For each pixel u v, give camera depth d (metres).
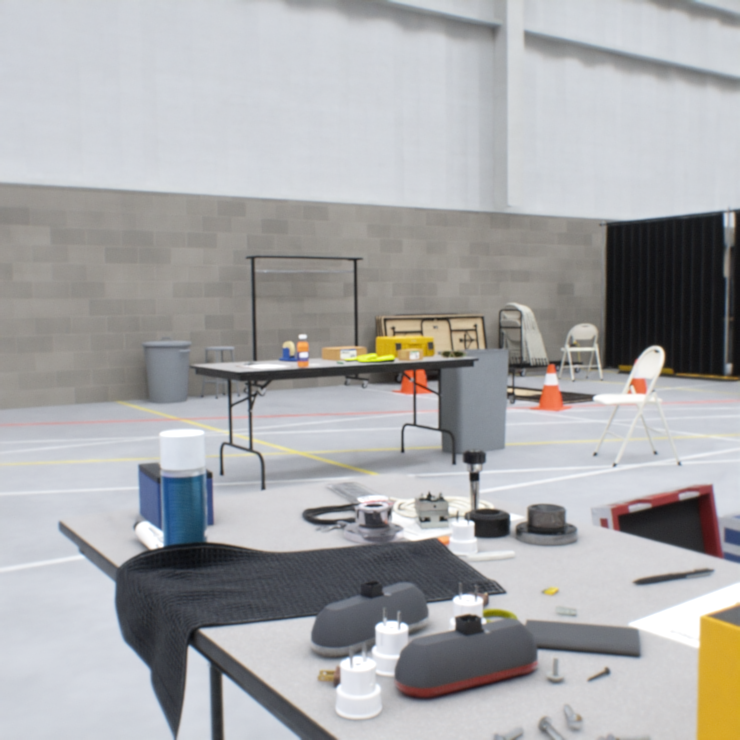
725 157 16.740
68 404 10.173
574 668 0.930
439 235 12.949
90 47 10.206
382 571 1.267
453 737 0.785
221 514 1.634
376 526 1.448
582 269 14.611
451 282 13.124
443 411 6.659
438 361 5.926
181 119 10.848
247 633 1.040
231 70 11.175
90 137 10.270
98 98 10.292
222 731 1.616
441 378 6.647
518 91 13.129
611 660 0.949
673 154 15.853
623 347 14.271
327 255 11.935
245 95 11.300
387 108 12.442
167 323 10.763
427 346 6.289
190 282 10.893
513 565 1.296
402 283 12.639
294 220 11.628
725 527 2.803
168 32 10.699
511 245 13.726
